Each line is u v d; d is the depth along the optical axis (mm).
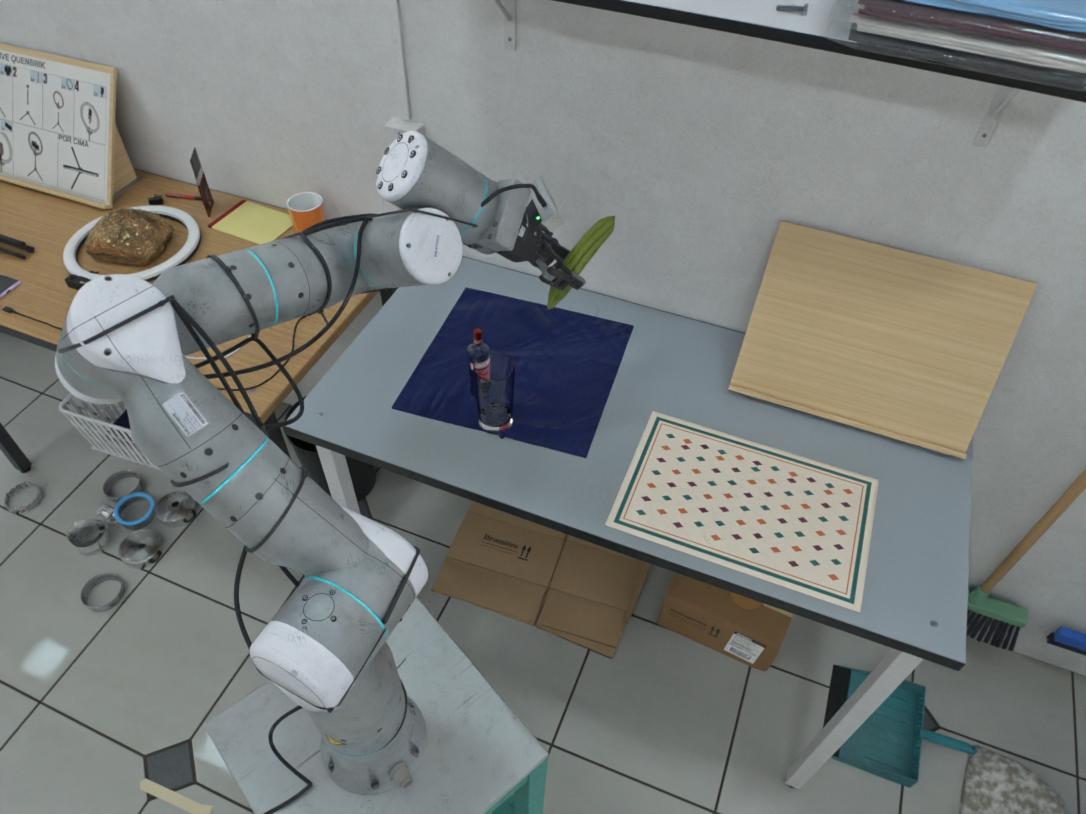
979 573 1833
